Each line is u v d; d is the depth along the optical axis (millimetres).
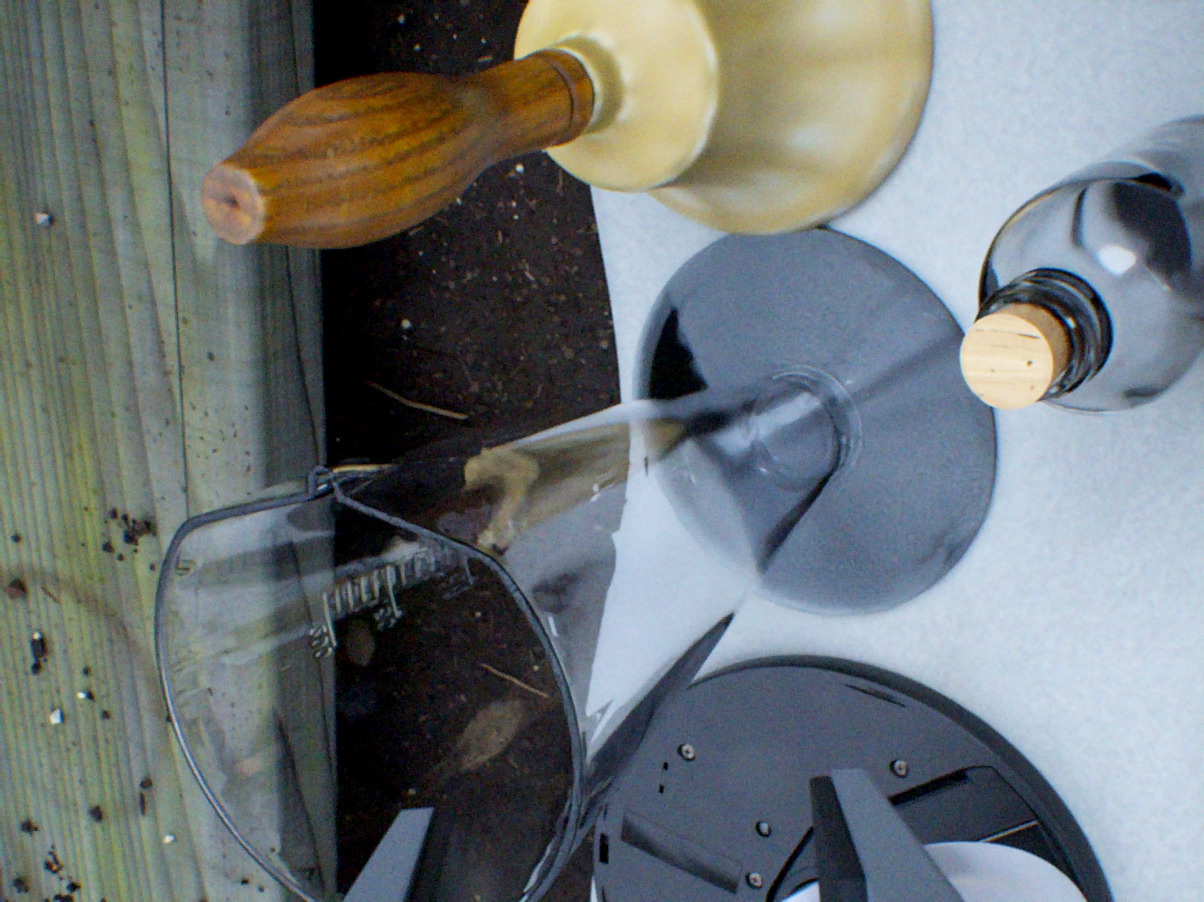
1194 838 495
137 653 549
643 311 520
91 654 558
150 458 523
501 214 534
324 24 536
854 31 452
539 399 546
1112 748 498
